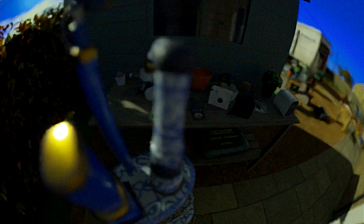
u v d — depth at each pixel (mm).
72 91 1506
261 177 1260
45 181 101
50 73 964
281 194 1056
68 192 118
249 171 1337
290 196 1007
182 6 1526
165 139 320
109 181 251
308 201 861
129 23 710
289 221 754
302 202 888
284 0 546
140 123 637
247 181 1233
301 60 5502
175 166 371
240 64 971
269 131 1856
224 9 1555
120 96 805
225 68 994
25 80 597
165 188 428
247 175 1294
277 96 808
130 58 884
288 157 1459
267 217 878
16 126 476
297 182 1132
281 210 900
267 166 1374
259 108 756
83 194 147
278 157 1469
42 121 939
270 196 1064
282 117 762
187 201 865
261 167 1367
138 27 738
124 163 485
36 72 669
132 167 538
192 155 1134
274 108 838
